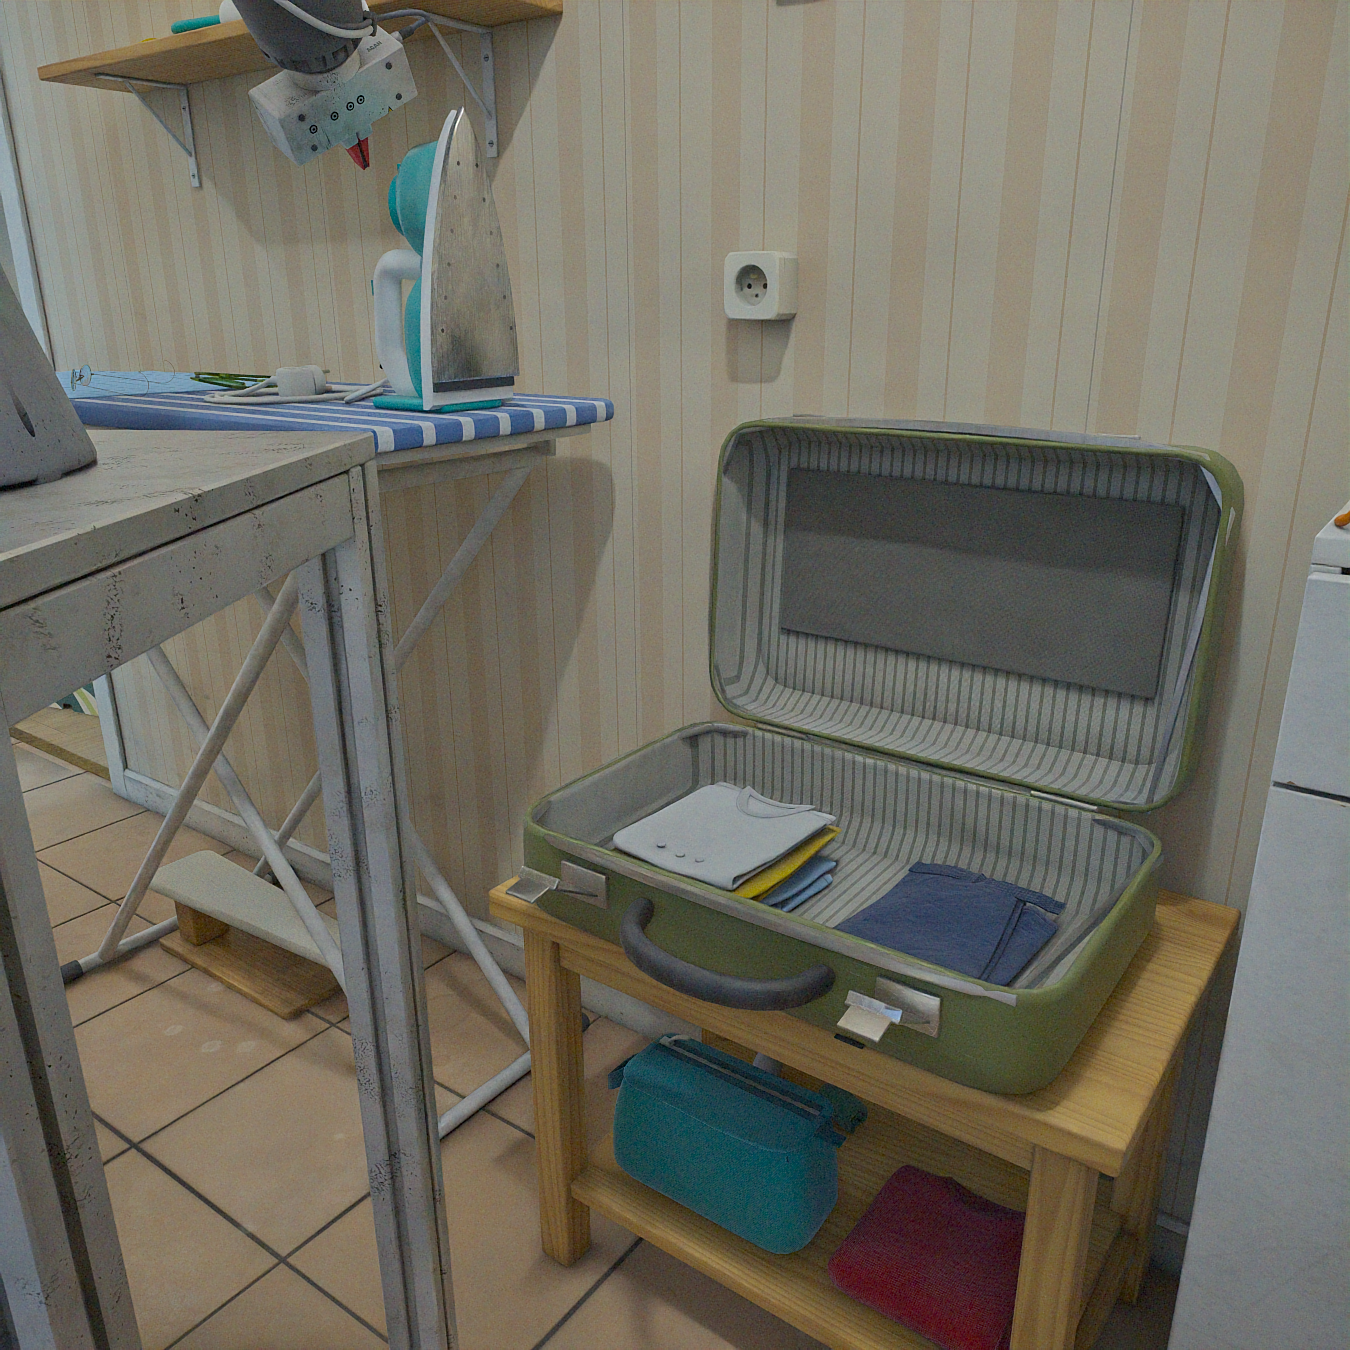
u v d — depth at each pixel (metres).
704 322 1.236
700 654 1.365
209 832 2.185
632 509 1.366
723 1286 1.194
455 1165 1.362
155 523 0.431
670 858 1.013
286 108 1.022
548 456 1.423
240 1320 1.158
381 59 1.046
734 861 0.996
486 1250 1.241
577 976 1.127
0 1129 0.356
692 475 1.300
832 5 1.061
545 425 1.175
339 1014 1.649
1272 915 0.756
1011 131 0.998
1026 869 1.064
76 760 2.547
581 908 0.979
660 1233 1.125
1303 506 0.943
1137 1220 1.137
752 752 1.221
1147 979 0.943
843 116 1.083
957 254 1.055
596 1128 1.421
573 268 1.320
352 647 0.659
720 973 0.819
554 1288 1.193
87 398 1.322
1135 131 0.941
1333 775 0.710
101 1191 0.407
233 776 1.458
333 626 0.663
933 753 1.124
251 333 1.708
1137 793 1.038
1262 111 0.886
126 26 1.686
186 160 1.688
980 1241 1.082
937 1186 1.158
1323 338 0.903
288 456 0.555
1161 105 0.925
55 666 0.377
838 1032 0.853
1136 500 1.011
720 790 1.148
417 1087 0.767
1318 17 0.849
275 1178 1.343
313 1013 1.655
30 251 2.004
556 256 1.330
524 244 1.354
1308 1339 0.823
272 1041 1.590
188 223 1.726
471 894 1.763
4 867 0.353
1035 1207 0.835
